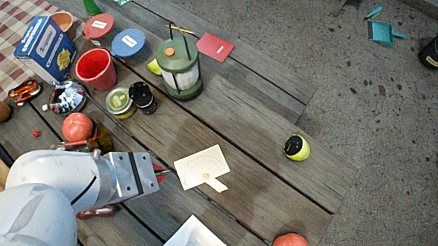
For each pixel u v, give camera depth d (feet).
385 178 4.276
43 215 0.449
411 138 4.622
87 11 2.451
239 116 2.105
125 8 4.032
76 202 0.757
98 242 1.658
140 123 2.064
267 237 1.710
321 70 5.258
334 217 3.998
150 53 2.369
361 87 5.108
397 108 4.913
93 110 2.108
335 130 4.678
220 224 1.748
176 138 2.017
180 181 1.875
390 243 3.787
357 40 5.687
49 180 0.660
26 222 0.408
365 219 3.969
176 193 1.836
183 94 2.008
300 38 5.624
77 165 0.785
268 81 3.474
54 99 1.913
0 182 1.666
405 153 4.484
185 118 2.090
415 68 5.399
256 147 1.996
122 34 2.198
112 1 4.122
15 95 1.956
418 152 4.494
